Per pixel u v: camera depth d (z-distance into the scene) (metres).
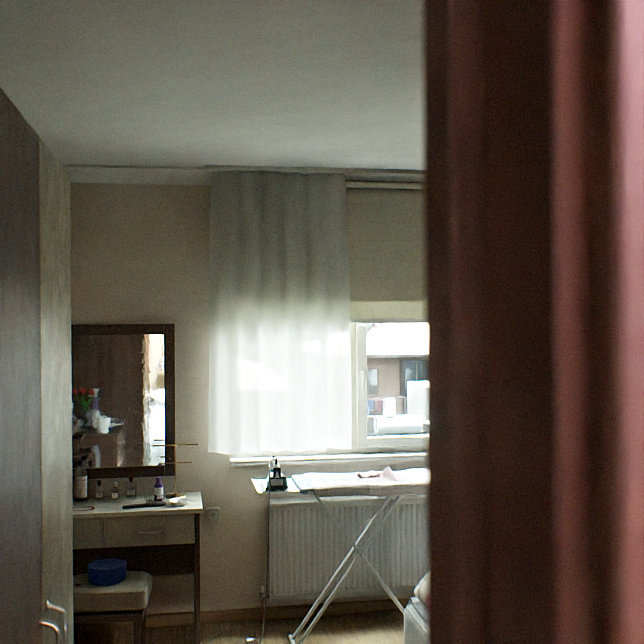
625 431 0.211
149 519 4.277
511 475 0.251
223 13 2.288
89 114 3.422
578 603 0.222
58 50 2.597
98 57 2.670
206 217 4.746
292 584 4.727
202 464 4.743
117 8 2.246
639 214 0.211
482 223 0.269
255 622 4.750
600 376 0.217
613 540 0.212
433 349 0.287
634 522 0.211
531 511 0.237
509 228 0.251
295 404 4.664
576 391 0.221
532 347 0.235
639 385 0.211
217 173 4.668
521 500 0.243
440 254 0.279
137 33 2.446
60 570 2.024
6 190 1.422
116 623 4.651
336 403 4.775
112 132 3.759
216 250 4.661
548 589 0.226
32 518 1.649
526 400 0.239
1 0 2.184
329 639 4.494
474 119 0.269
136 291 4.682
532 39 0.234
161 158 4.387
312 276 4.830
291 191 4.689
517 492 0.246
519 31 0.243
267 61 2.723
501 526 0.259
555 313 0.221
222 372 4.638
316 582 4.754
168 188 4.711
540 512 0.231
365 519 4.797
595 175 0.222
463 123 0.268
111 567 4.113
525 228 0.239
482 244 0.269
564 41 0.221
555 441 0.221
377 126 3.674
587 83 0.222
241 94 3.127
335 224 4.744
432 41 0.286
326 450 4.933
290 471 4.827
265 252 4.688
